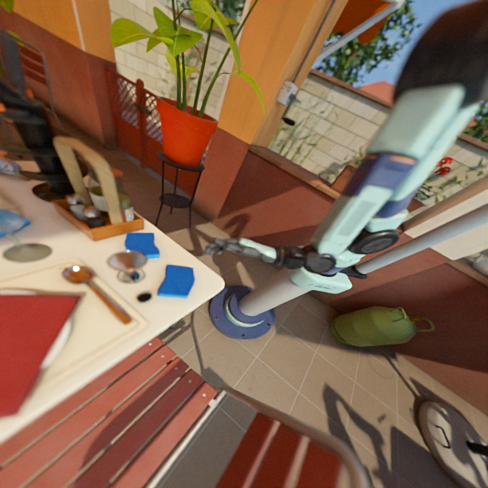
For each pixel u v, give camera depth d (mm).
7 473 324
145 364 506
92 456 369
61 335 264
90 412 409
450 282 984
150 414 441
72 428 385
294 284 683
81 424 393
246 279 1450
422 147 233
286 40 804
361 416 1013
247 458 315
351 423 968
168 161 1044
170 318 360
